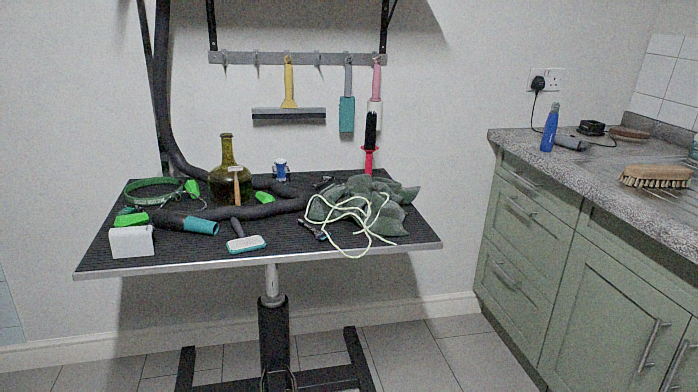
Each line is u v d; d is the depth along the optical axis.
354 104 1.552
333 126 1.630
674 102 1.674
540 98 1.769
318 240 1.180
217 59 1.447
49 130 1.431
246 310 1.879
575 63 1.740
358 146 1.684
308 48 1.498
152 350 1.839
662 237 1.048
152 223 1.230
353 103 1.547
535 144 1.602
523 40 1.654
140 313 1.774
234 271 1.789
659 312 1.127
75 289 1.672
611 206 1.188
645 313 1.177
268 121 1.570
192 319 1.838
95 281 1.676
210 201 1.370
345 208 1.271
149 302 1.763
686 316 1.059
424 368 1.824
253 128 1.569
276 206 1.281
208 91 1.485
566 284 1.452
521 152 1.563
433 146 1.753
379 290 1.991
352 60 1.489
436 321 2.088
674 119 1.677
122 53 1.386
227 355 1.845
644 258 1.169
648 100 1.778
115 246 1.054
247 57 1.464
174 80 1.449
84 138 1.463
